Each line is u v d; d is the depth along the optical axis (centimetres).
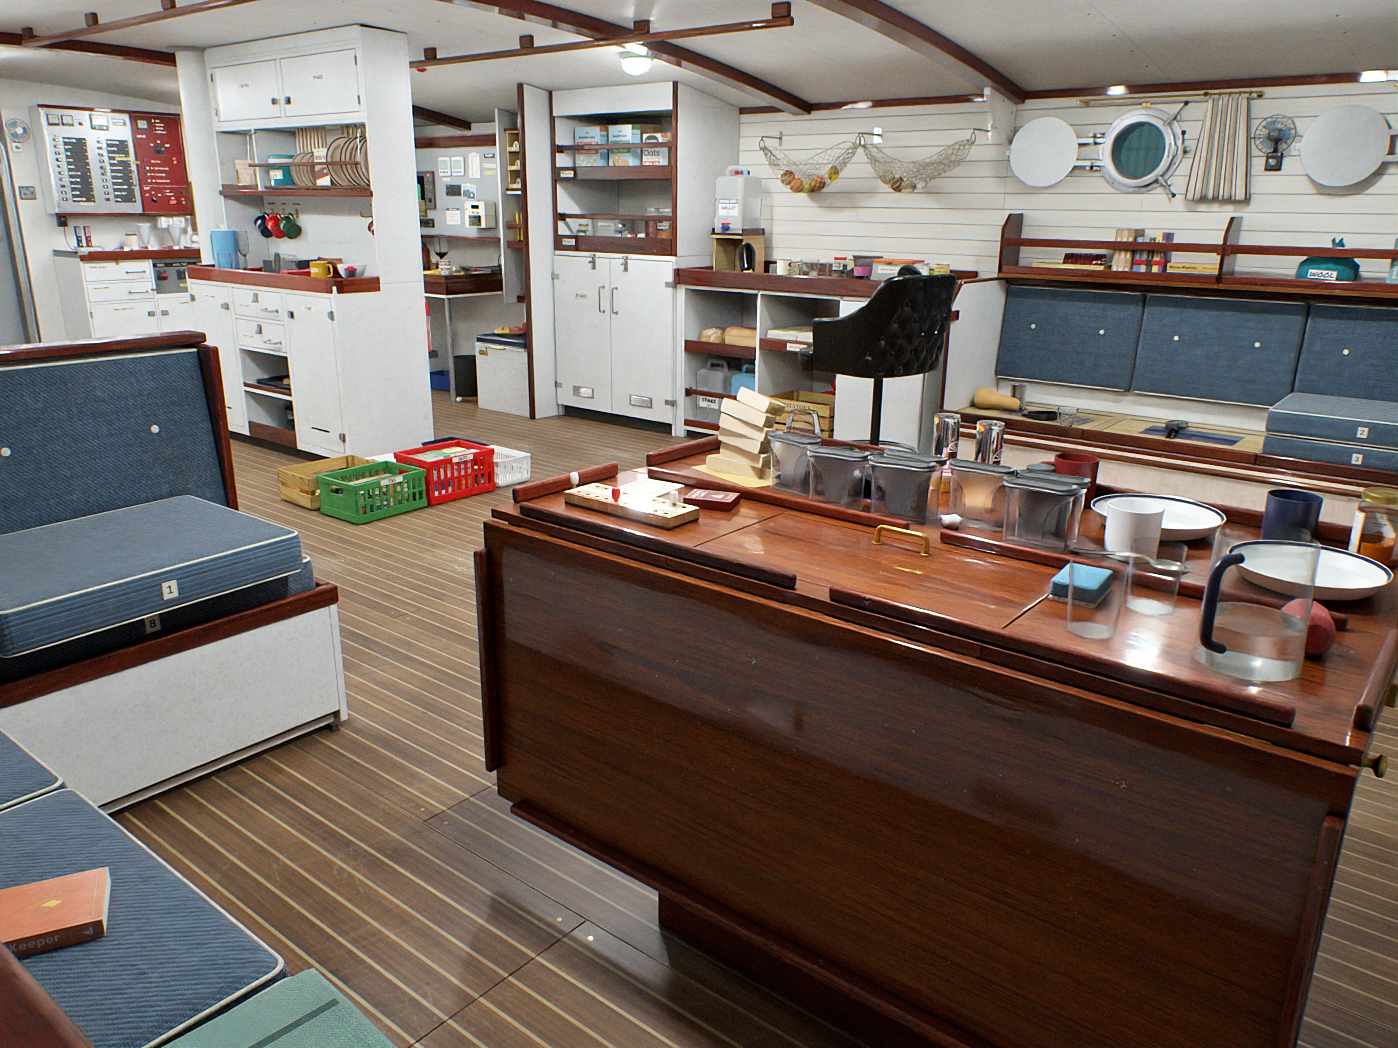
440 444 486.0
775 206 588.1
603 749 185.9
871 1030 166.9
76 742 214.3
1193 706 120.4
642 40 431.4
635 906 199.4
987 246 515.9
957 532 174.8
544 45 466.7
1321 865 110.7
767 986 179.4
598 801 190.2
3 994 19.8
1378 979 182.5
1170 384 466.0
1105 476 433.7
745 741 163.6
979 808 139.3
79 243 730.5
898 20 390.0
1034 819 134.5
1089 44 410.8
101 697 216.4
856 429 520.8
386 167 486.8
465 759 251.1
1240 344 446.9
